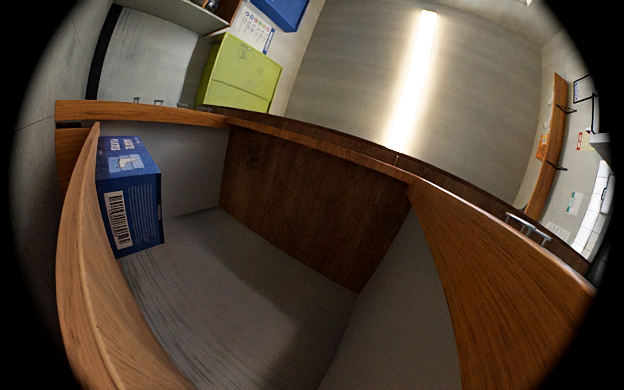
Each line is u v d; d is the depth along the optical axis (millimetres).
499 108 1287
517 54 883
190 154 764
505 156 1366
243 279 629
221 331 394
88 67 370
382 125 2091
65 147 208
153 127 536
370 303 444
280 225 860
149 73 870
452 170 1767
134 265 436
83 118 241
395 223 609
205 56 1219
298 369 351
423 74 1644
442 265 123
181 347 289
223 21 848
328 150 608
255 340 408
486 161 1520
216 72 1276
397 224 606
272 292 618
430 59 1591
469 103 1493
